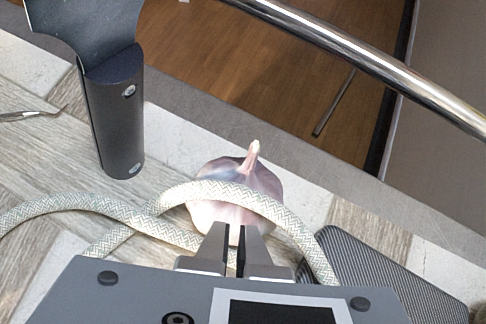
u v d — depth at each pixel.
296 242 0.217
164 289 0.107
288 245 0.255
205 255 0.145
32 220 0.224
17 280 0.205
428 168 0.947
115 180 0.249
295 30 0.329
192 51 1.484
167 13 1.548
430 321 0.234
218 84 1.440
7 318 0.193
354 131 1.483
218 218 0.217
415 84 0.324
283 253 0.252
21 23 0.288
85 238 0.228
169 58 1.446
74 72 0.277
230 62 1.499
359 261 0.243
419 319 0.233
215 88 1.429
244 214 0.216
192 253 0.239
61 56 0.282
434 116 1.051
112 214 0.218
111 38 0.158
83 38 0.144
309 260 0.219
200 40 1.517
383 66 0.324
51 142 0.249
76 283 0.101
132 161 0.233
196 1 1.613
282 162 0.283
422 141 1.064
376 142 1.472
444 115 0.331
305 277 0.231
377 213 0.281
